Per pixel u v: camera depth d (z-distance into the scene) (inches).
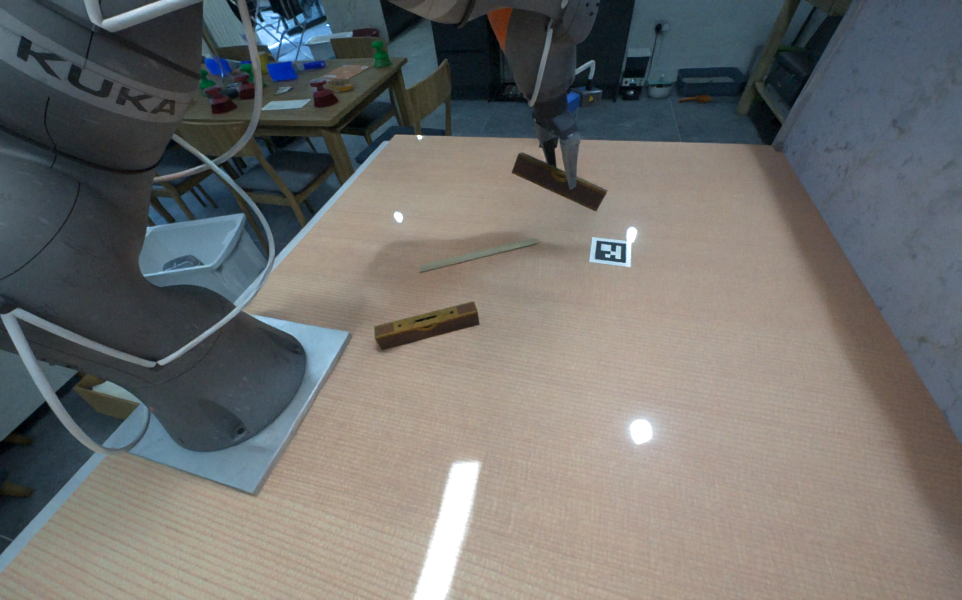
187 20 11.33
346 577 17.54
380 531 18.72
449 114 75.23
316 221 39.20
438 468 20.57
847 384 21.68
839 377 22.01
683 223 33.15
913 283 22.80
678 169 39.37
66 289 12.83
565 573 16.88
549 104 22.88
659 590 16.17
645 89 128.94
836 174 30.98
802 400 21.28
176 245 77.23
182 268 69.65
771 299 26.44
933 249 21.84
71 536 19.93
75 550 19.44
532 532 18.08
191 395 19.25
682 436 20.53
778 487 18.42
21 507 49.42
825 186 32.14
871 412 20.47
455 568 17.38
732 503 18.14
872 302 25.46
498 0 15.30
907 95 25.13
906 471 18.38
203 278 65.93
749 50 120.22
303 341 26.99
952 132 21.69
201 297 19.18
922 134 23.60
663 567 16.70
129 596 17.83
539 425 21.71
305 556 18.28
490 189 40.13
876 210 26.36
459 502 19.30
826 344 23.59
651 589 16.21
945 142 22.03
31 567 19.08
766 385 22.09
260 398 21.87
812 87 35.61
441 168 44.43
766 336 24.40
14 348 13.19
